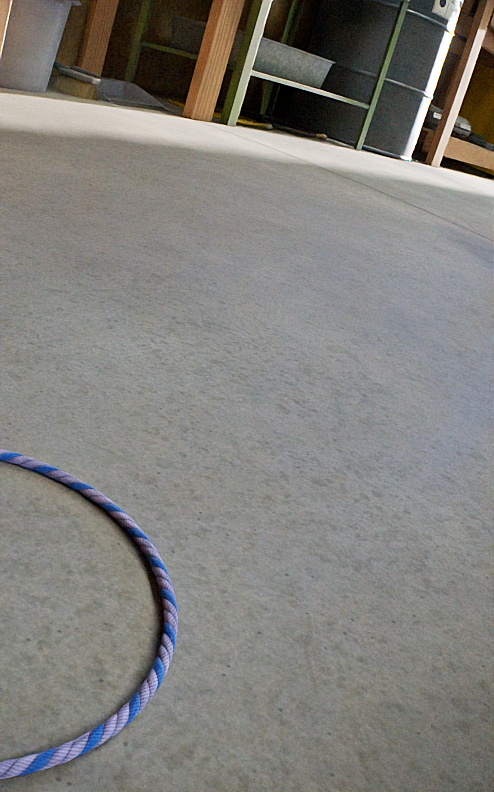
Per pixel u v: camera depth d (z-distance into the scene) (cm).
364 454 44.1
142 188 96.4
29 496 32.3
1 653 24.1
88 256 64.4
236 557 32.2
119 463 36.5
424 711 26.3
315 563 33.2
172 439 39.9
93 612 27.1
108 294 57.2
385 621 30.6
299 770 22.7
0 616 25.6
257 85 294.3
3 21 145.9
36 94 168.7
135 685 24.4
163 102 229.9
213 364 50.3
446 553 36.6
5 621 25.5
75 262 62.1
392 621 30.7
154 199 92.1
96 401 41.5
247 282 69.6
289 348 56.8
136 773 21.3
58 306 52.5
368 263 91.8
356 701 26.1
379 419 49.3
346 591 31.9
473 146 347.4
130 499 34.1
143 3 222.9
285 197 119.9
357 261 91.0
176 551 31.5
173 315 56.6
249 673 26.2
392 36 243.4
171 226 81.6
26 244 63.3
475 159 356.4
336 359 57.4
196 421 42.4
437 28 258.8
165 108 206.1
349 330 64.9
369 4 255.6
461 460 47.0
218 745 22.9
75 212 76.9
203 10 252.8
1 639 24.7
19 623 25.6
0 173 85.2
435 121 321.9
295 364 54.2
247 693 25.3
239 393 47.2
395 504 39.7
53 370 43.5
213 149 151.8
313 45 280.8
